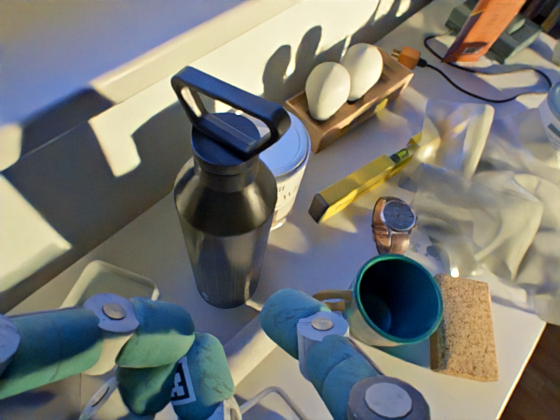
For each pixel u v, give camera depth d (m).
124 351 0.103
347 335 0.110
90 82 0.259
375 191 0.511
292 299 0.125
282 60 0.506
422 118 0.591
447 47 0.688
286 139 0.384
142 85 0.291
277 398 0.374
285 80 0.551
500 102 0.627
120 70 0.269
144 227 0.446
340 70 0.462
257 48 0.444
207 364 0.115
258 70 0.477
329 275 0.444
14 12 0.283
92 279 0.410
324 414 0.372
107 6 0.299
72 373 0.092
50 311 0.092
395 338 0.327
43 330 0.084
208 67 0.399
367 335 0.353
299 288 0.432
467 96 0.629
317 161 0.525
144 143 0.403
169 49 0.288
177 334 0.112
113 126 0.352
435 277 0.436
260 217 0.241
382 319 0.422
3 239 0.342
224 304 0.392
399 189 0.518
